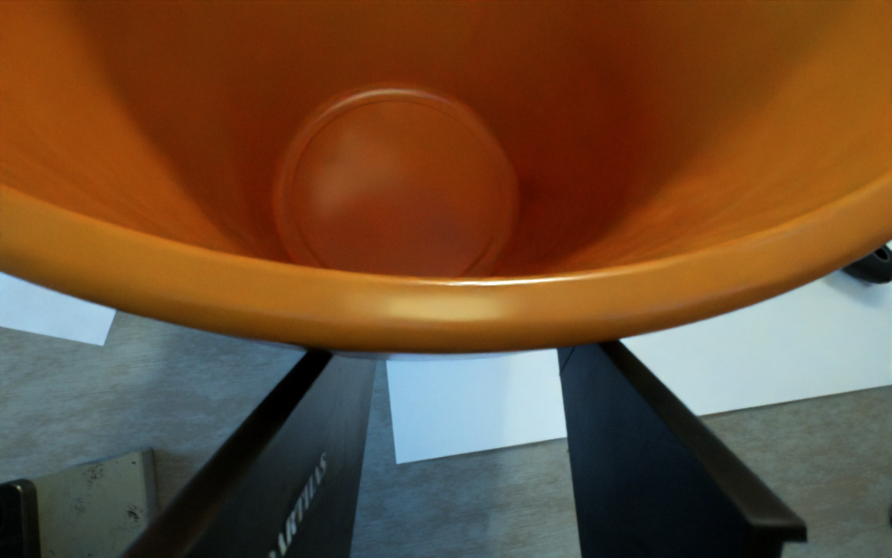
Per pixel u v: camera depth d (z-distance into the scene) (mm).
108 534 262
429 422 310
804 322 361
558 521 308
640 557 56
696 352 344
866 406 354
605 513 70
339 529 74
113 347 299
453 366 320
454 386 317
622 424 63
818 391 349
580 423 85
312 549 60
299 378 60
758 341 352
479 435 312
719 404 337
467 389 318
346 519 79
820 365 354
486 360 324
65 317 299
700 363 343
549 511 309
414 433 307
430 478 305
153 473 283
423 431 308
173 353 303
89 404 290
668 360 340
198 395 299
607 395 70
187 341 305
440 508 301
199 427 295
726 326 352
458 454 310
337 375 71
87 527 262
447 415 312
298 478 54
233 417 298
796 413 346
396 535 295
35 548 253
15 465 278
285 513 50
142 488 270
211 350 306
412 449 305
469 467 309
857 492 338
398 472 303
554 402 323
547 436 317
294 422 52
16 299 298
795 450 339
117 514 265
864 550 329
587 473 79
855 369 357
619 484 64
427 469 306
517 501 308
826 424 347
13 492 253
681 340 345
